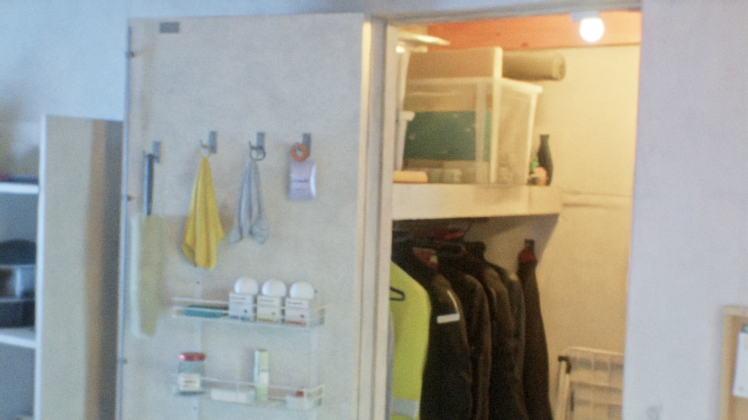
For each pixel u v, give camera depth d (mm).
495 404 3294
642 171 2144
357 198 2479
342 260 2497
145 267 2620
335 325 2508
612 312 3506
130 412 2716
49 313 2771
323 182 2508
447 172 2996
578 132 3568
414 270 3052
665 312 2120
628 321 2166
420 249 3191
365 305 2582
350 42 2473
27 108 3330
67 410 2841
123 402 2722
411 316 2918
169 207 2657
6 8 3386
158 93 2658
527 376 3555
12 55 3371
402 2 2483
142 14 3011
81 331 2868
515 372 3270
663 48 2114
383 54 2585
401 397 2965
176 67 2638
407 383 2952
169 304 2665
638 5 2200
